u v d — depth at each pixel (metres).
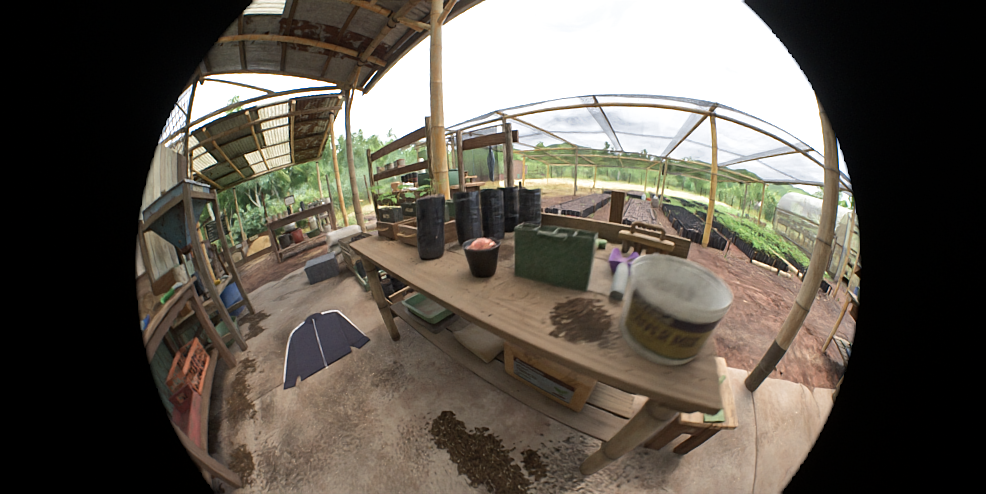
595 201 4.868
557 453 0.541
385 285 1.377
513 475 0.479
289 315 1.248
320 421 0.561
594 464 0.385
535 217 0.723
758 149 1.460
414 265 0.578
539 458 0.532
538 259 0.442
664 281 0.315
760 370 0.399
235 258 2.726
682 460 0.354
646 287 0.225
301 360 0.849
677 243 0.537
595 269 0.505
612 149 6.481
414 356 1.006
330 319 1.239
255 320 1.103
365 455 0.488
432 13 0.700
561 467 0.488
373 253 0.700
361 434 0.568
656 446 0.437
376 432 0.593
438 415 0.706
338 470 0.389
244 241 2.998
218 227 0.737
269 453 0.285
